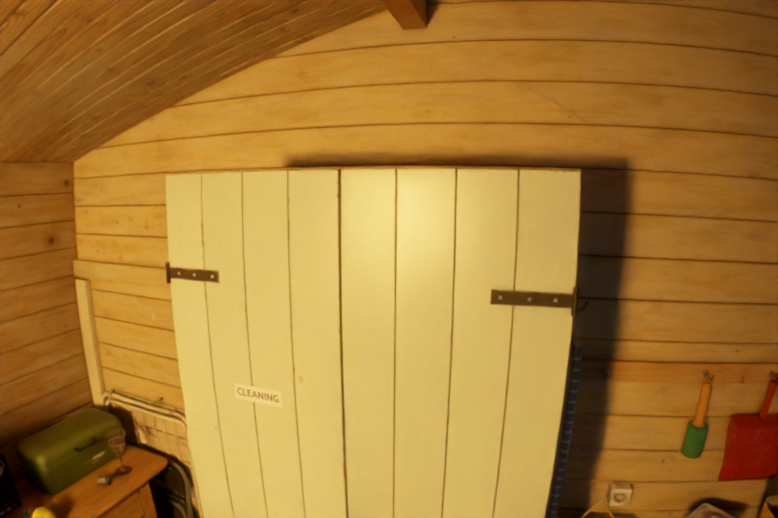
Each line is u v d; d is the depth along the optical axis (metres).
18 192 1.358
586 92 1.090
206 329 0.841
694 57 0.996
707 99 1.002
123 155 1.516
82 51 0.886
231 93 1.361
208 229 0.810
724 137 1.002
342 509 0.815
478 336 0.700
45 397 1.470
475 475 0.732
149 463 1.509
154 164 1.478
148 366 1.610
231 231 0.797
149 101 1.325
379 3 1.146
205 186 0.801
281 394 0.812
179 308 0.854
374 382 0.758
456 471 0.740
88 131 1.366
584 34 1.069
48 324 1.507
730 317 1.050
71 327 1.622
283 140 1.331
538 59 1.111
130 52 0.987
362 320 0.749
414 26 1.164
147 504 1.432
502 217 0.668
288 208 0.763
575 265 0.648
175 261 0.842
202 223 0.814
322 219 0.745
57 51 0.836
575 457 1.213
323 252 0.752
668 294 1.094
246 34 1.112
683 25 0.991
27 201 1.401
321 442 0.804
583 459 1.208
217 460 0.885
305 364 0.790
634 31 1.031
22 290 1.391
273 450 0.838
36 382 1.433
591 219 1.129
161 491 1.651
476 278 0.690
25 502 1.125
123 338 1.631
